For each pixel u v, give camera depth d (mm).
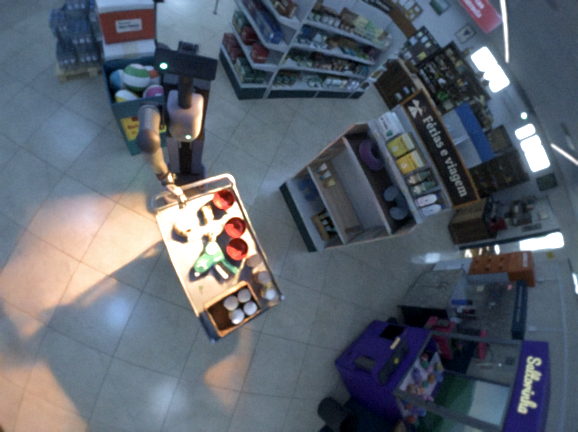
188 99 785
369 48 2880
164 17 2366
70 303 1195
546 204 3302
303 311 2124
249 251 1194
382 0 2140
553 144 2838
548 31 868
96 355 1175
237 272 1124
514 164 3916
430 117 1218
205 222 1104
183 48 568
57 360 1011
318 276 2342
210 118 2271
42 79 1409
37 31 1413
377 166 1454
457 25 3918
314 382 1924
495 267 2444
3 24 1158
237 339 1736
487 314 1929
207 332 955
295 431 1655
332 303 2322
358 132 1587
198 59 599
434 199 1191
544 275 1943
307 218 2191
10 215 1090
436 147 1256
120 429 1049
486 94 3879
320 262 2411
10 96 1206
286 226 2336
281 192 2428
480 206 4219
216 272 1071
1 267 966
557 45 865
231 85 2563
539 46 1205
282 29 1962
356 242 1743
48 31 1490
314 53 2481
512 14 1321
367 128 1582
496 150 4270
